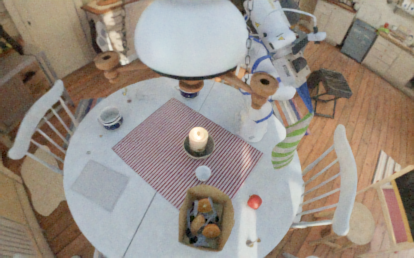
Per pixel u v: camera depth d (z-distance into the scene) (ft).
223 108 3.868
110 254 2.274
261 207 2.733
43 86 7.157
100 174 2.962
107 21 6.629
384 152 6.156
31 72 6.324
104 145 3.300
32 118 3.084
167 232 2.507
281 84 2.473
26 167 5.469
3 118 5.999
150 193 2.832
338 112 7.362
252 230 2.536
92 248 4.283
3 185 4.022
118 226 2.513
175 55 1.193
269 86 1.280
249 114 3.071
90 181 2.880
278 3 1.664
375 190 5.259
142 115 3.721
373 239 4.322
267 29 1.556
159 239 2.445
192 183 2.945
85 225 2.476
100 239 2.381
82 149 3.235
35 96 6.834
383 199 3.871
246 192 2.873
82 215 2.558
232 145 3.357
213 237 2.401
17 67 4.498
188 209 2.511
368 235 3.184
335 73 6.575
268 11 1.476
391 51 8.016
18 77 5.756
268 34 1.567
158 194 2.829
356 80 8.951
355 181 2.354
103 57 1.457
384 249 4.096
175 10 1.122
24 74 6.460
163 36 1.153
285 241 4.528
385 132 6.807
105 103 3.909
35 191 5.008
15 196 4.303
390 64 8.448
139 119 3.662
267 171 3.082
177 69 1.264
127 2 6.632
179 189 2.880
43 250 3.775
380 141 6.504
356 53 9.967
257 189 2.901
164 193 2.834
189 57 1.195
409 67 7.642
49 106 3.470
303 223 3.020
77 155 3.158
